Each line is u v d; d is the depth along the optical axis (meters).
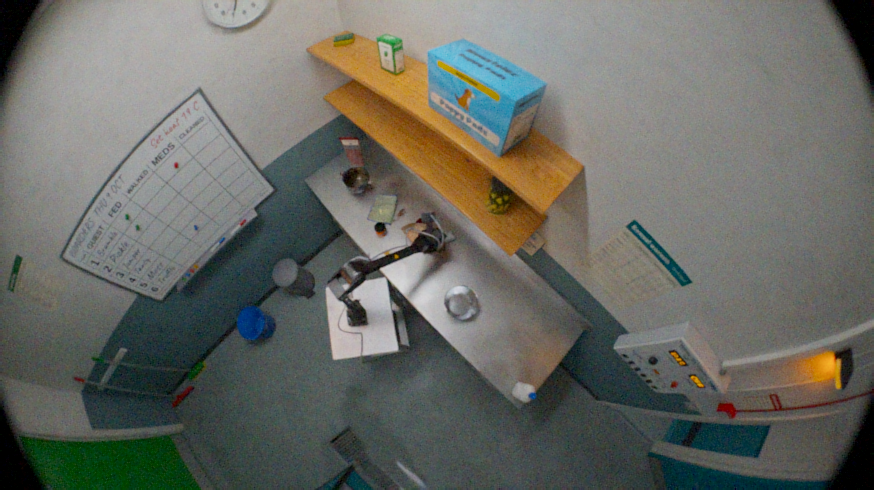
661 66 0.358
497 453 1.767
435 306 1.383
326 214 2.159
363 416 1.888
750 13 0.120
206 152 1.008
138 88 0.531
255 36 0.811
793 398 0.264
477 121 0.678
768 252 0.331
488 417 1.897
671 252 0.625
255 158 1.292
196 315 1.603
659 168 0.519
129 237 0.838
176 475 1.107
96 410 0.711
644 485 1.469
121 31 0.306
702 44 0.252
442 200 1.636
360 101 1.277
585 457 1.695
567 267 1.128
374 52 0.957
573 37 0.467
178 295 1.352
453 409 1.928
